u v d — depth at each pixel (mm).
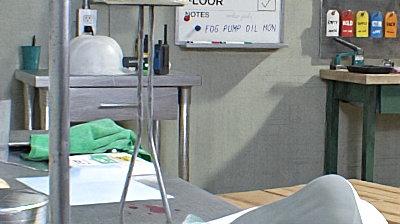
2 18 3536
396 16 4305
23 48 3511
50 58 433
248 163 4077
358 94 3948
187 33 3881
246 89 4041
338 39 4093
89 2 3690
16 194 660
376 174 4384
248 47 3910
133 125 3822
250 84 4048
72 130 1482
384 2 4299
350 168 4316
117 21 3751
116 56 3392
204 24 3912
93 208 1072
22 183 1215
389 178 4420
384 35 4315
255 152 4088
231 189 4051
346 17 4185
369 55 4288
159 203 1116
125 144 1486
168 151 3902
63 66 433
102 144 1474
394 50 4347
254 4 4009
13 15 3555
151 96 477
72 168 1288
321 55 4174
